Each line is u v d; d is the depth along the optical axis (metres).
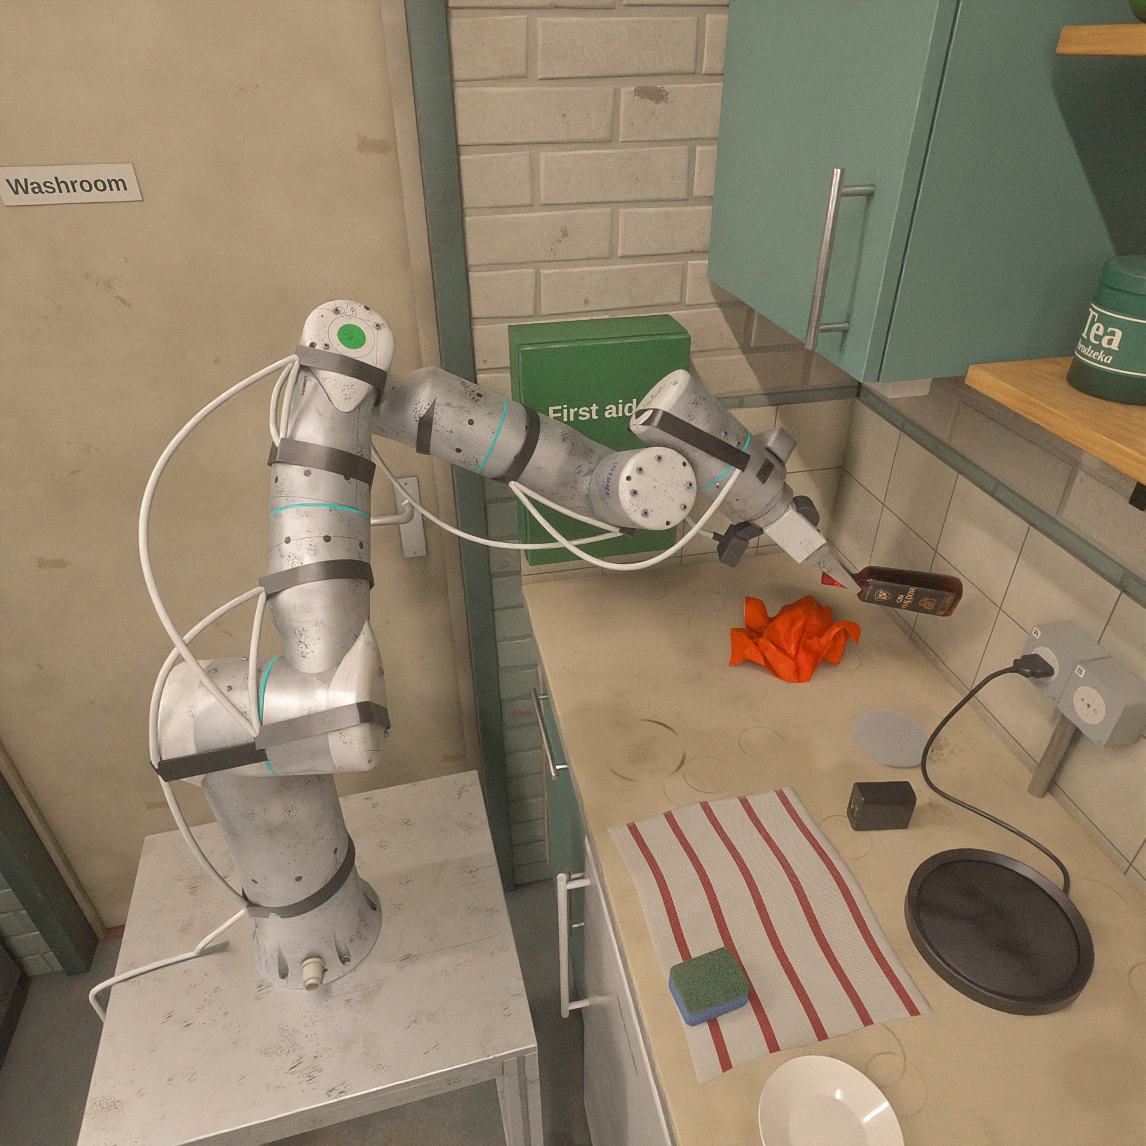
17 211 1.054
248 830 0.808
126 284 1.126
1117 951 0.849
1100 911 0.888
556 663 1.251
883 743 1.083
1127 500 0.873
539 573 1.427
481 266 1.134
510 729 1.637
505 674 1.554
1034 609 1.015
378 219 1.148
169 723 0.743
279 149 1.077
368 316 0.870
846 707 1.163
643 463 0.936
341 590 0.799
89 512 1.293
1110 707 0.862
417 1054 0.879
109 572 1.357
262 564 1.408
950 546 1.164
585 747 1.101
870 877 0.926
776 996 0.811
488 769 1.664
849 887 0.914
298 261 1.156
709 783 1.046
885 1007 0.800
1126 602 0.878
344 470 0.829
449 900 1.037
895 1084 0.742
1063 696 0.927
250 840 0.817
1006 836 0.972
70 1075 1.574
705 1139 0.706
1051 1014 0.794
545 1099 1.531
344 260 1.168
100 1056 0.880
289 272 1.162
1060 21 0.660
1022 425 1.008
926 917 0.865
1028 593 1.022
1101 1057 0.761
